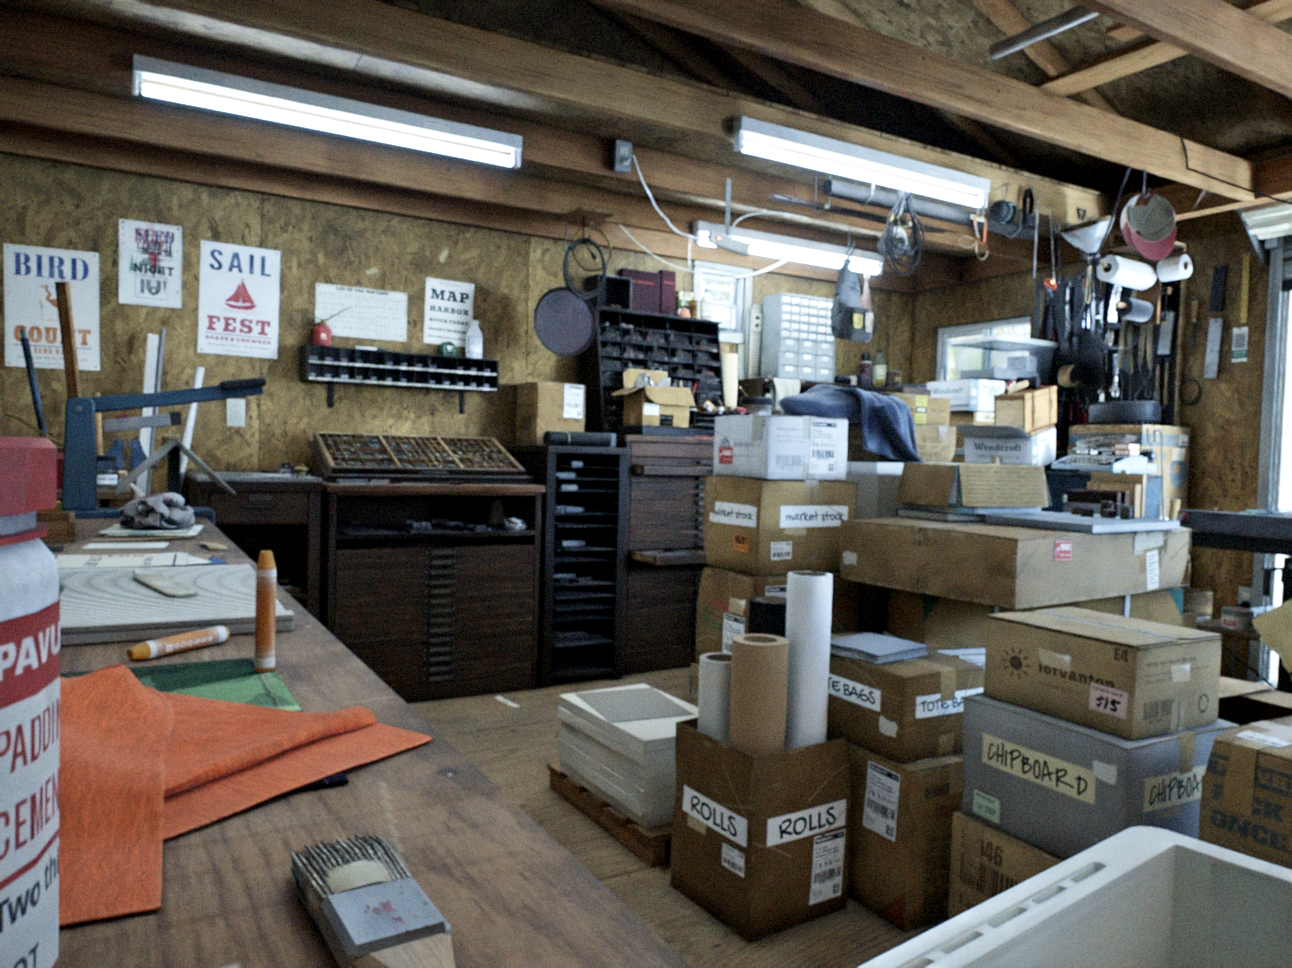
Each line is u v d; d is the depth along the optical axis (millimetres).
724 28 2298
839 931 1981
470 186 3866
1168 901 102
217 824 322
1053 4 3701
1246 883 98
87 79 3066
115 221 3567
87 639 592
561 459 4436
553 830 2462
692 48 4758
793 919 1989
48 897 194
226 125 3388
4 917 176
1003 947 80
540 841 316
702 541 4383
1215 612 4164
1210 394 4190
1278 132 3934
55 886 198
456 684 3723
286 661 563
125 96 3210
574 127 3390
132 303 3604
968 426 3933
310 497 3403
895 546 2344
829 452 2619
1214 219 4181
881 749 2060
